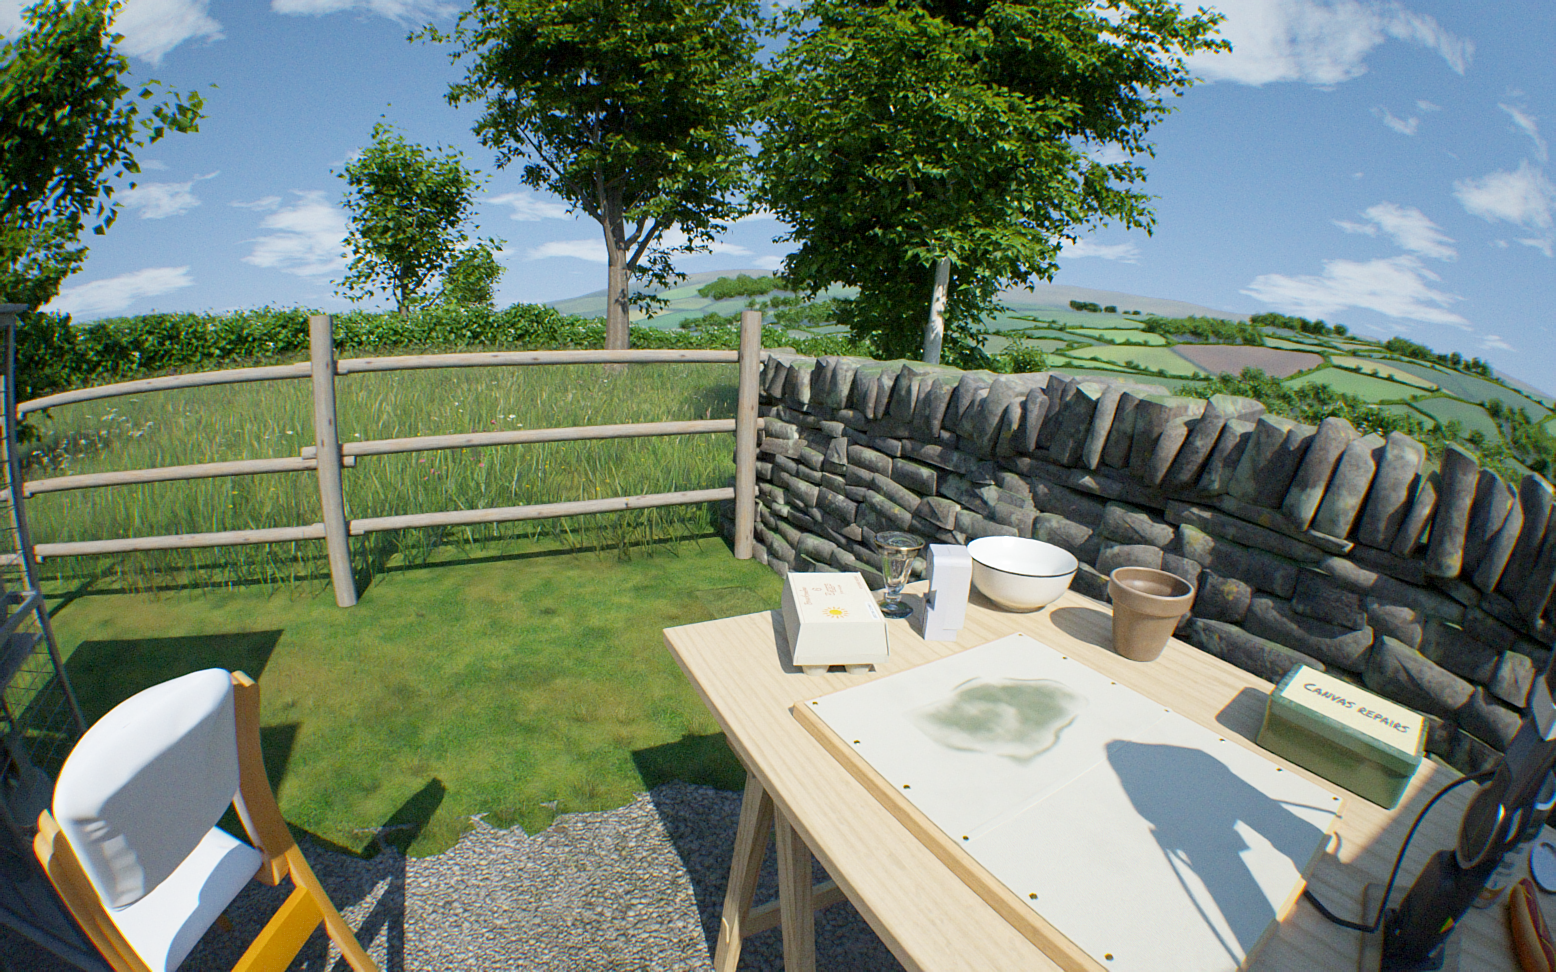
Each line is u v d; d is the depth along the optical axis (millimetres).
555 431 2717
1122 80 4734
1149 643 670
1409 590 758
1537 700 125
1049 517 1611
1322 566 940
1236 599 1131
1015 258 4706
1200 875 332
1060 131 5788
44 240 3244
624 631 2363
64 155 7386
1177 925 294
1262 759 445
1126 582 742
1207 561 1205
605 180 13983
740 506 3132
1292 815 363
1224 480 1170
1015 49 4553
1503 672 490
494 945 973
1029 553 927
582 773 1538
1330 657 906
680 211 17167
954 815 431
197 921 472
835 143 5232
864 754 510
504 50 11943
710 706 633
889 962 998
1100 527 1448
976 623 808
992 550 937
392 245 26336
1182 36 3871
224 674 498
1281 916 270
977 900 368
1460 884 136
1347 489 876
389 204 27108
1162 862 354
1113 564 1427
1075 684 611
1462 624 629
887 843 429
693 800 1472
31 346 8701
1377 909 230
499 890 1118
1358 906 253
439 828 1265
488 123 14700
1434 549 690
